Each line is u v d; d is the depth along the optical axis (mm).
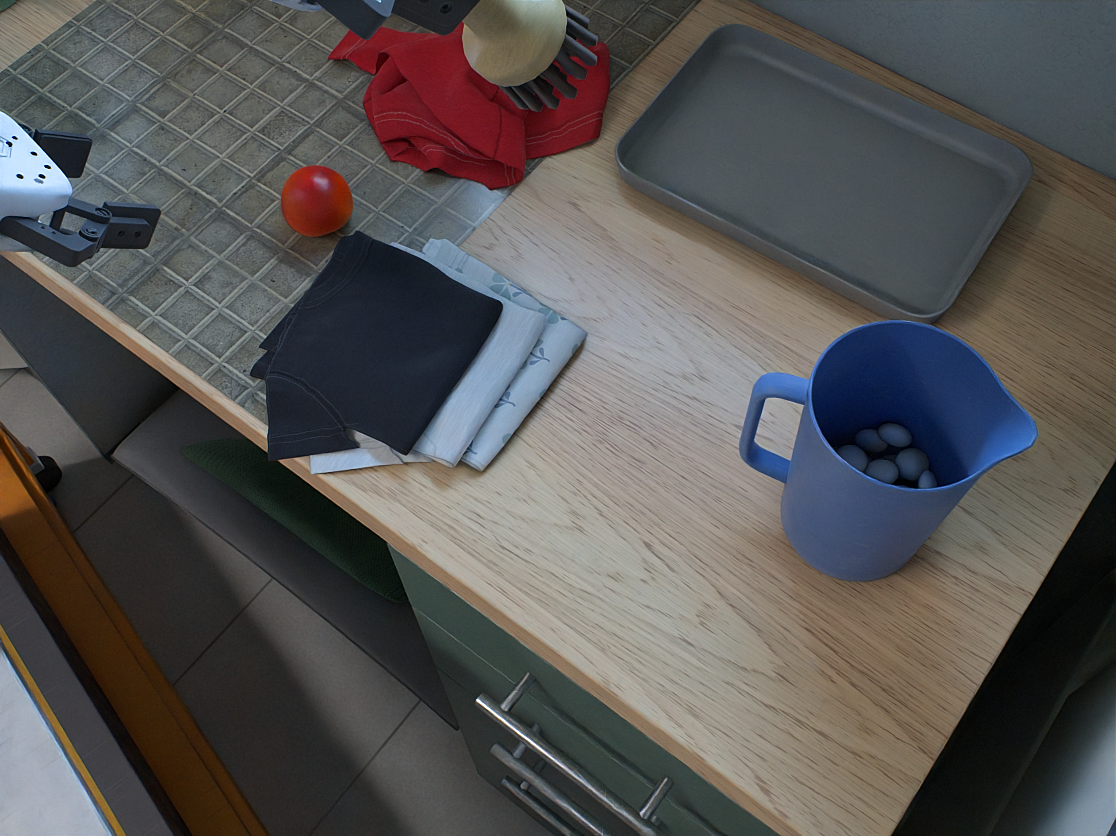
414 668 1572
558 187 962
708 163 968
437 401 835
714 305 902
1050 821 843
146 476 1747
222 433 1759
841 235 929
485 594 792
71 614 1485
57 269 929
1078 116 938
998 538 804
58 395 1645
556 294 910
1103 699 924
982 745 1330
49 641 1363
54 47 1049
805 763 733
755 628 776
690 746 740
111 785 1282
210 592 1728
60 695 1332
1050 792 897
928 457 778
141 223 744
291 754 1611
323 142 989
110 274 926
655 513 818
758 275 915
